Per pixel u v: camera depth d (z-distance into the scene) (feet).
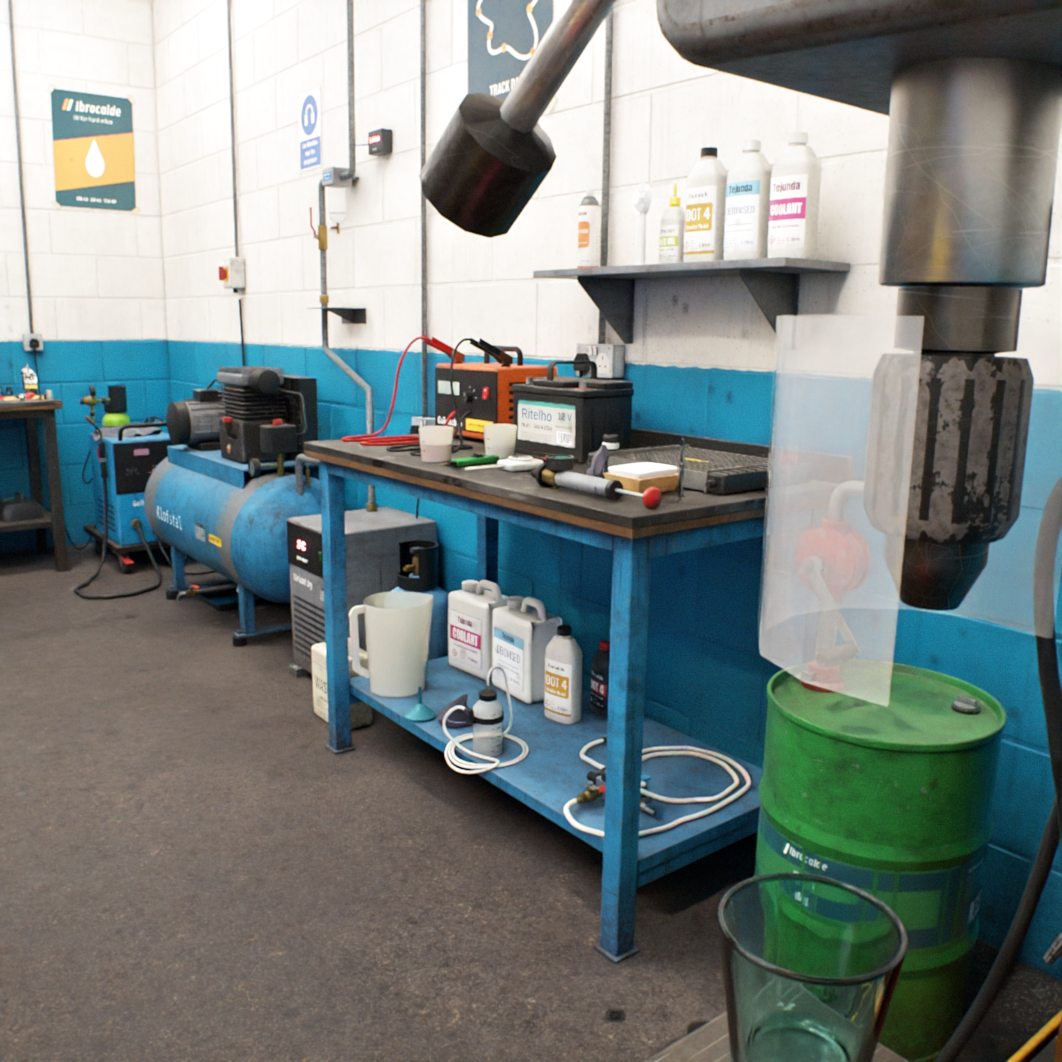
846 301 6.691
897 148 0.921
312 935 6.458
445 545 11.164
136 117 17.036
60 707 10.212
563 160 8.815
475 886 7.071
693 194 7.057
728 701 7.997
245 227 14.619
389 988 5.946
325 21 11.987
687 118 7.608
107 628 12.890
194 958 6.185
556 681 8.342
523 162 0.821
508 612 8.938
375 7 11.028
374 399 12.078
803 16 0.827
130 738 9.487
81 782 8.548
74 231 16.746
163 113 16.936
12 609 13.663
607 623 9.082
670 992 5.939
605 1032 5.588
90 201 16.811
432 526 10.951
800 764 5.235
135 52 16.827
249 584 11.758
